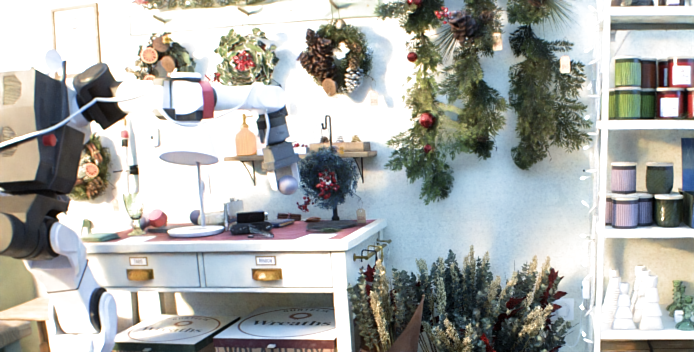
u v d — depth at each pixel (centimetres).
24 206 172.7
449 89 234.1
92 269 225.5
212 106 181.4
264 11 251.5
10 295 270.7
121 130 263.4
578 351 269.6
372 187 263.7
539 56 237.5
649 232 215.2
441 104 243.3
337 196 239.5
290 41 254.8
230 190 269.3
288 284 219.6
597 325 224.1
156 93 175.4
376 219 260.8
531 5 234.2
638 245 258.7
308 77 257.0
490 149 249.2
